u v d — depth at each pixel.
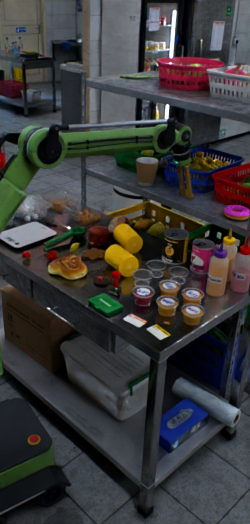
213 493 2.036
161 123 1.693
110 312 1.704
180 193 2.026
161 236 2.681
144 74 2.460
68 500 1.985
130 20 5.117
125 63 5.348
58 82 10.384
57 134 1.493
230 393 2.358
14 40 9.585
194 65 2.262
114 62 5.456
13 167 1.542
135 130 1.713
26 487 1.856
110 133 1.654
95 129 5.964
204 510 1.968
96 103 5.828
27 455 1.874
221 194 2.173
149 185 2.312
